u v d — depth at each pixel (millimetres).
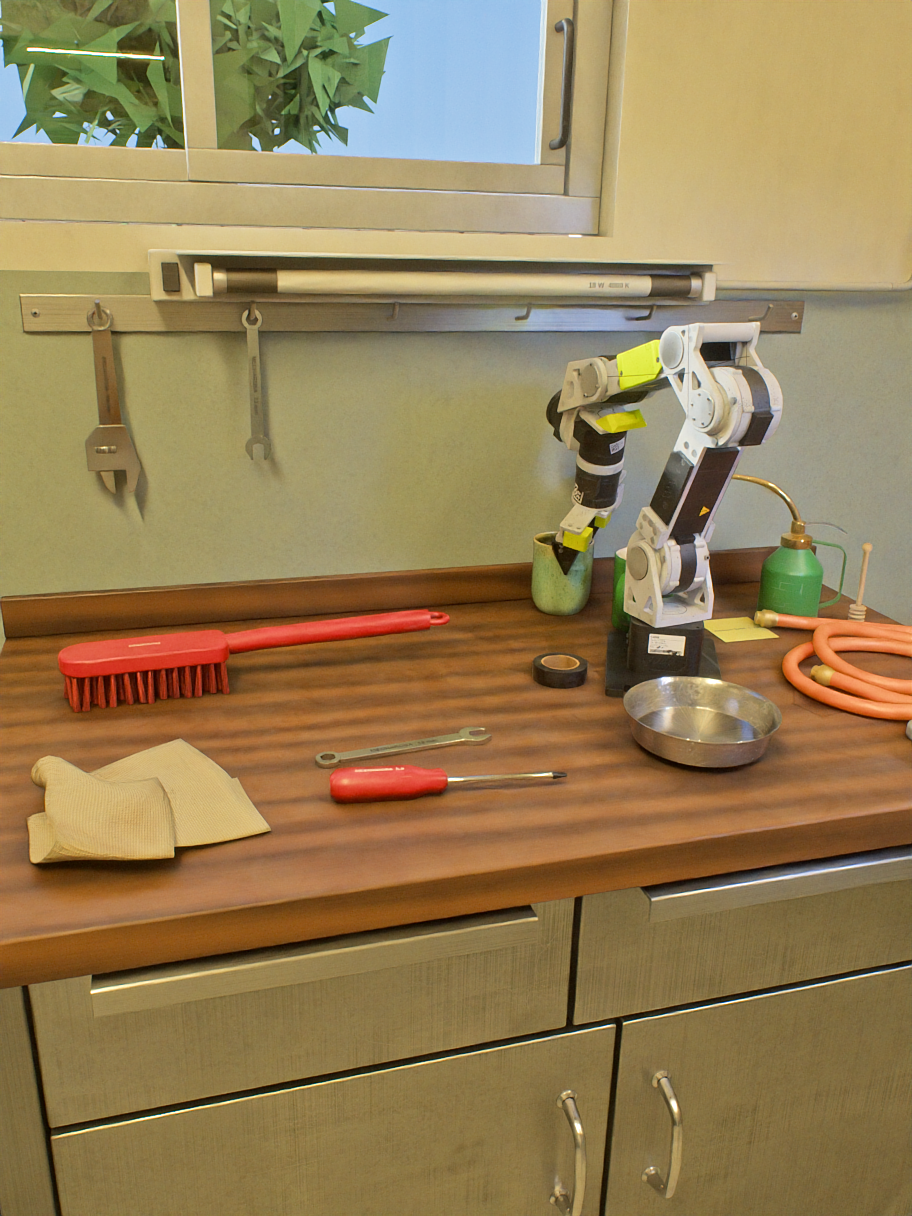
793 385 1441
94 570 1257
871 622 1348
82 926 719
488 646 1238
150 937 732
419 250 1238
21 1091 779
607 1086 952
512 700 1092
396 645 1235
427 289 1171
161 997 746
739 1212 1068
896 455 1529
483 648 1232
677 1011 948
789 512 1510
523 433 1353
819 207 1363
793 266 1381
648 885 865
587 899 871
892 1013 1030
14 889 758
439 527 1364
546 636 1274
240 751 970
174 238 1159
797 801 904
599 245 1297
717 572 1477
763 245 1359
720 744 916
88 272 1146
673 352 1025
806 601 1320
